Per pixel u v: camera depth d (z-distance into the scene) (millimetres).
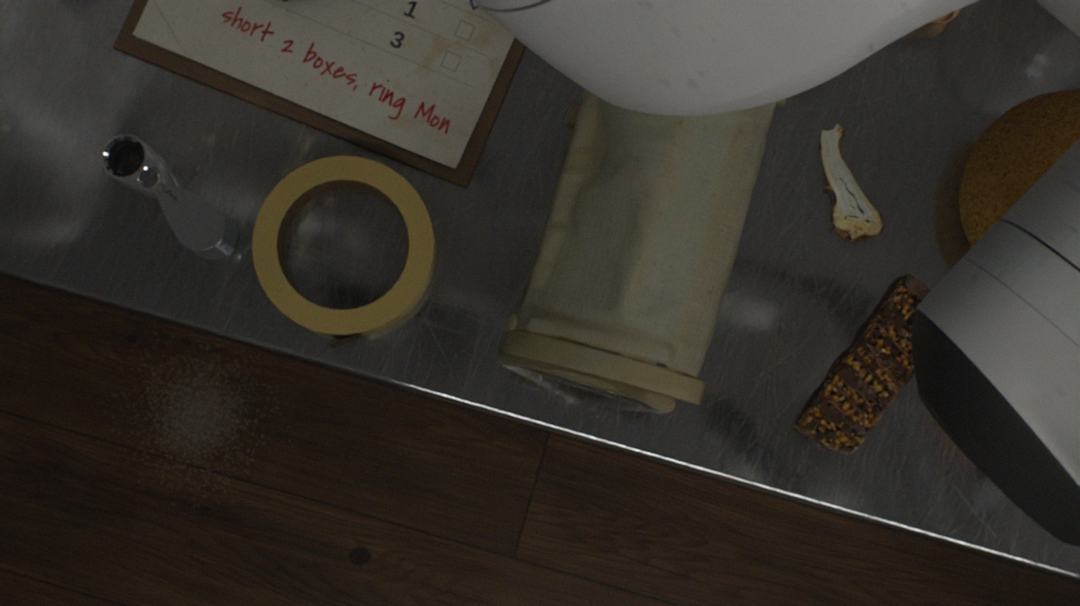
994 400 485
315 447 1726
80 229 845
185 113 854
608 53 368
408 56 855
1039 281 484
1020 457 489
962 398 495
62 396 1731
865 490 832
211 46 855
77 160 850
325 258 845
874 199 852
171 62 855
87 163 850
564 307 703
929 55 862
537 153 853
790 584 1712
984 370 485
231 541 1712
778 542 1718
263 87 852
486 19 858
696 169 692
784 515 1722
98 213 847
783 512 1722
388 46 856
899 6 380
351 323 816
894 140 856
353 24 857
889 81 860
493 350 839
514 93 857
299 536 1714
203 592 1705
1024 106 814
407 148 848
